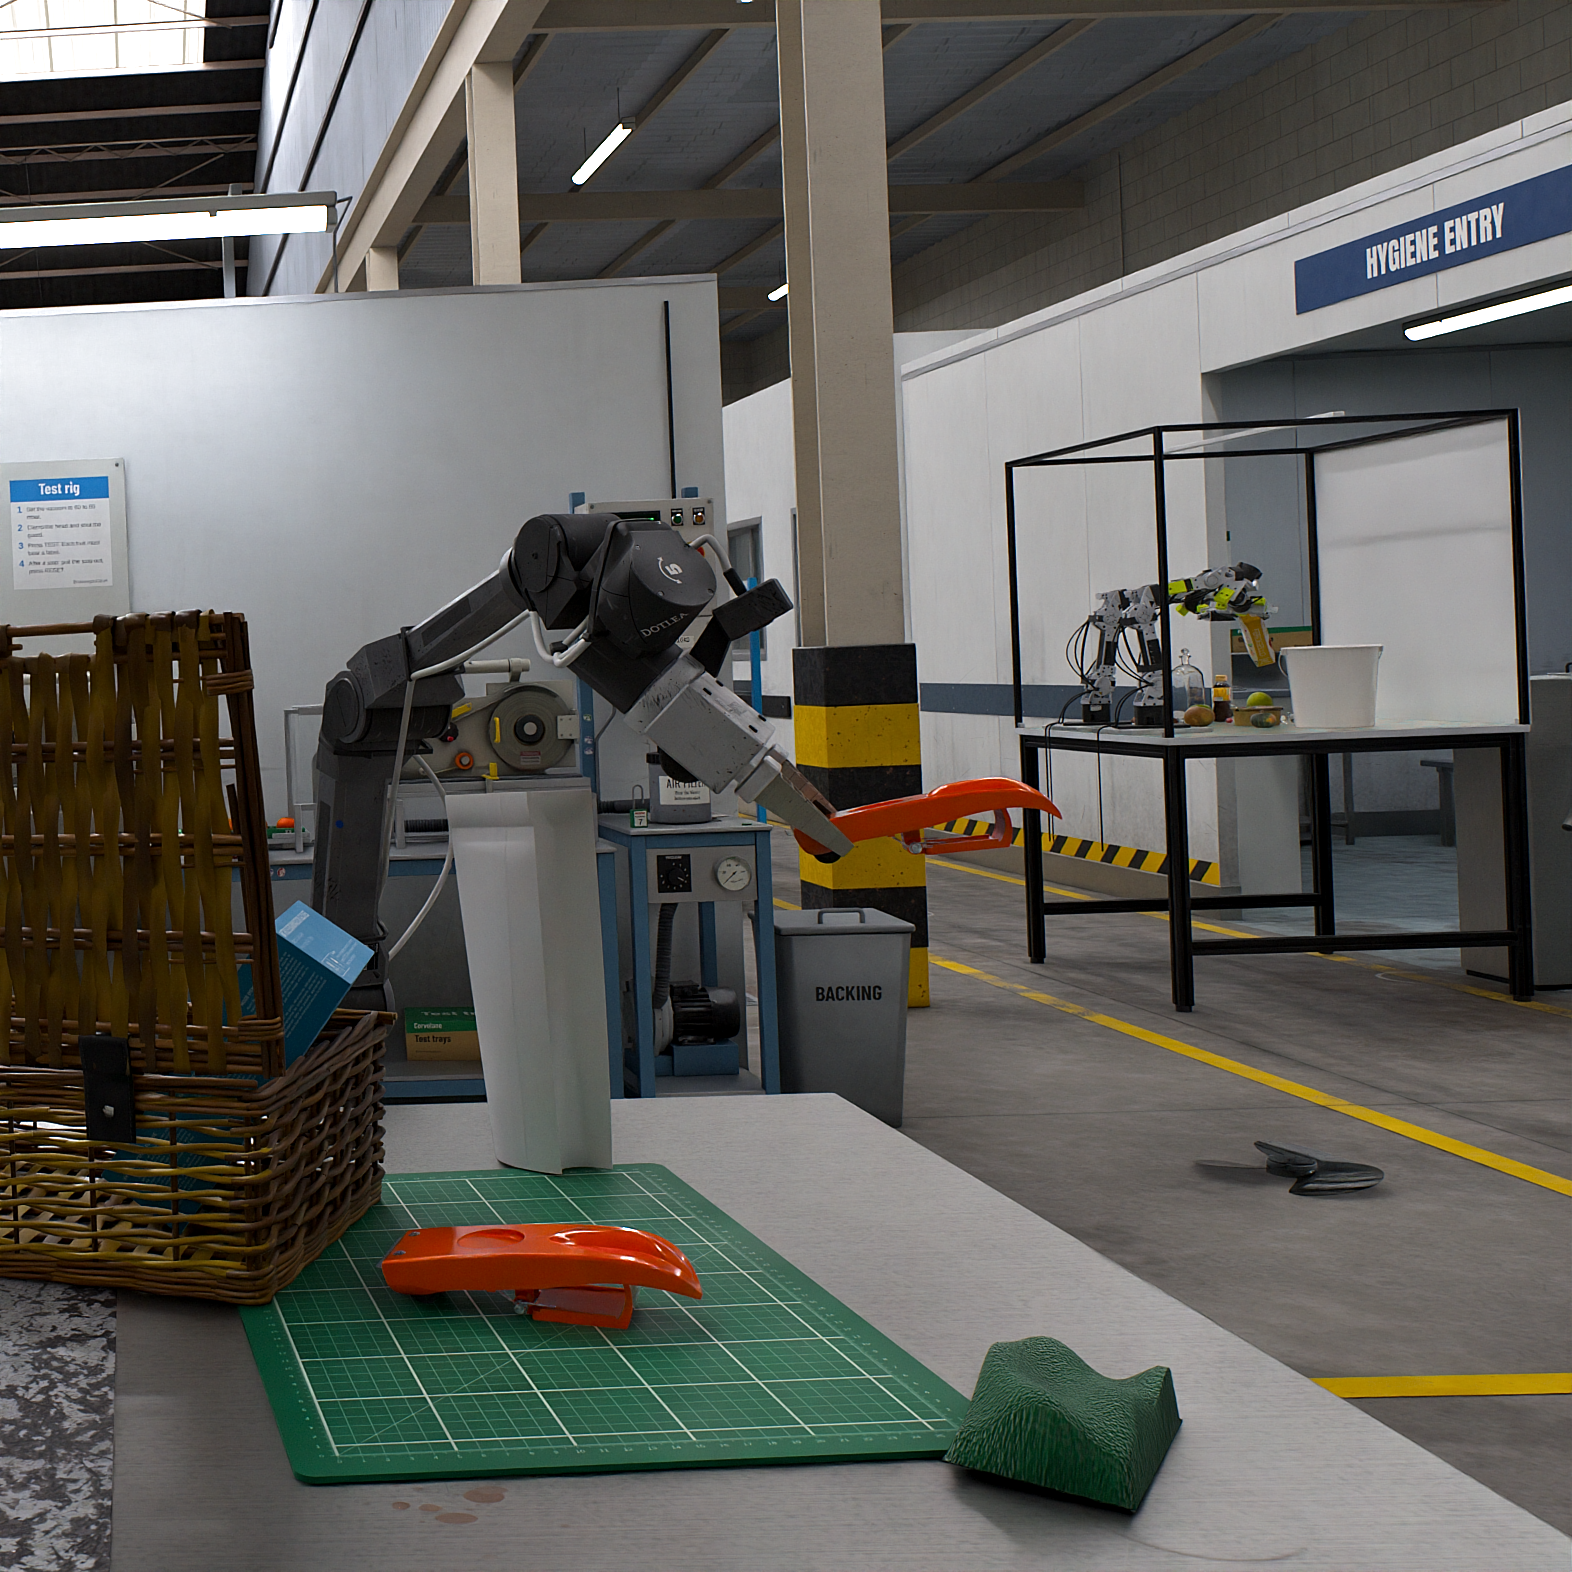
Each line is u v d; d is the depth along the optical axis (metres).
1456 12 12.090
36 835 1.006
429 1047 4.759
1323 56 13.430
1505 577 5.941
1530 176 5.899
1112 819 8.595
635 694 1.213
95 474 5.166
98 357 5.179
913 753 6.190
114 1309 0.991
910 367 10.587
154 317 5.170
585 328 5.106
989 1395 0.768
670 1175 1.192
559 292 5.109
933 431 10.321
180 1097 0.991
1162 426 5.925
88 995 1.004
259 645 5.161
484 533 5.125
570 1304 0.951
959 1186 1.154
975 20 11.877
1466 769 6.321
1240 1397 0.822
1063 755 9.024
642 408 5.100
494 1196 1.162
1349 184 13.206
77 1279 1.025
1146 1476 0.735
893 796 6.195
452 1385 0.863
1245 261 7.406
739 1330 0.918
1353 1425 0.788
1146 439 8.176
